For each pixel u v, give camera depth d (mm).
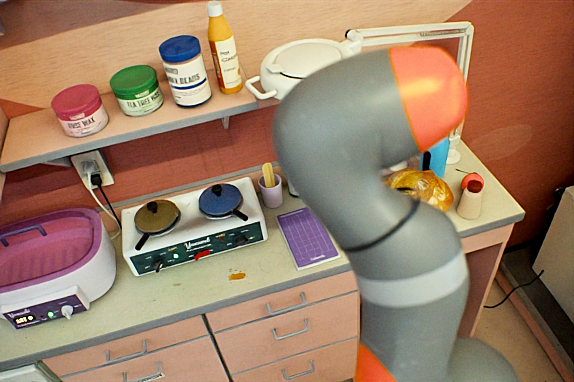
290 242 1328
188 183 1426
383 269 544
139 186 1387
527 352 1917
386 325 572
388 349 575
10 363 1188
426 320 550
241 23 1138
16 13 985
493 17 1309
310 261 1275
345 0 1167
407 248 532
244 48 1183
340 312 1461
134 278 1319
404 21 1248
